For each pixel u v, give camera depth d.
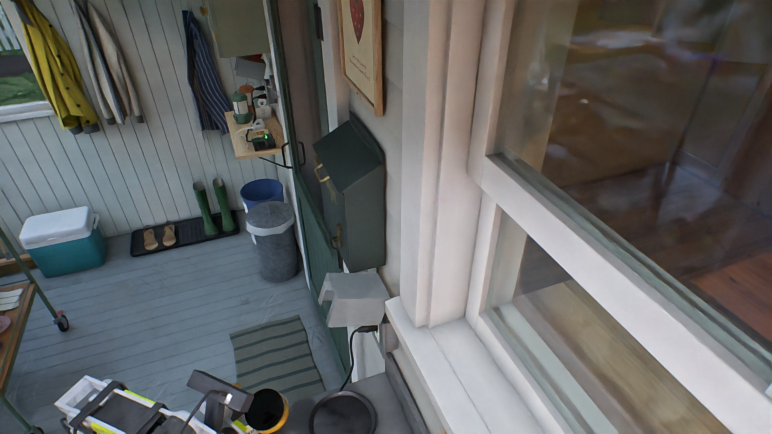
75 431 0.763
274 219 2.706
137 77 2.830
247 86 2.687
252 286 2.938
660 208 3.594
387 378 1.361
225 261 3.130
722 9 0.572
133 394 0.810
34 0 2.448
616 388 1.308
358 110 1.110
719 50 0.542
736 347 0.423
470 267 0.934
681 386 1.312
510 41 0.618
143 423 0.755
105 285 2.952
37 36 2.429
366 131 1.052
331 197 1.137
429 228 0.845
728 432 1.204
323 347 2.555
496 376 0.904
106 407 0.795
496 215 0.804
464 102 0.703
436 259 0.882
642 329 0.490
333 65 1.100
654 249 3.201
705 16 0.584
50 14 2.505
